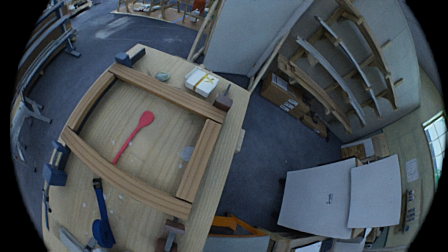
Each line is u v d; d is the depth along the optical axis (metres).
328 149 1.945
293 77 1.277
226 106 0.357
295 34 1.093
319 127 1.894
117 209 0.203
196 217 0.280
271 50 1.275
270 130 1.504
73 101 0.681
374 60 0.716
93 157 0.185
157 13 1.743
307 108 1.599
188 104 0.338
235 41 1.136
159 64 0.419
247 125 1.399
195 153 0.295
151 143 0.313
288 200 0.967
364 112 1.448
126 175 0.212
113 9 1.387
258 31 1.043
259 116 1.522
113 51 1.083
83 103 0.206
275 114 1.654
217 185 0.338
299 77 1.255
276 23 0.952
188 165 0.278
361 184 0.421
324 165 0.797
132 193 0.202
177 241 0.231
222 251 0.363
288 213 0.878
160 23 1.618
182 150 0.340
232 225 0.737
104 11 1.261
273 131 1.518
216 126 0.345
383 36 0.412
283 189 1.253
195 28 1.858
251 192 1.113
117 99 0.309
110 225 0.171
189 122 0.380
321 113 1.974
